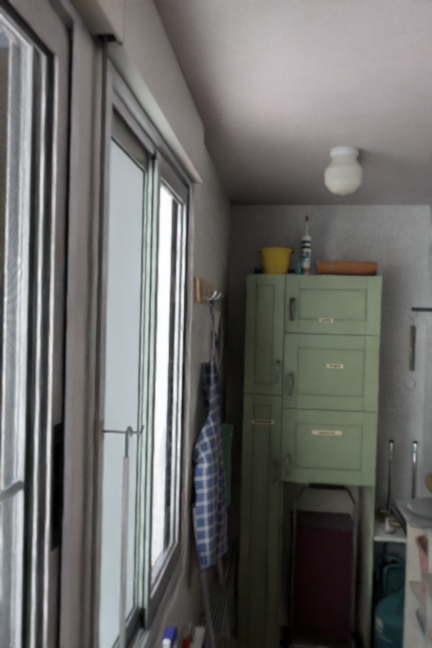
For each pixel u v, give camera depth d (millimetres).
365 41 1345
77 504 928
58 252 840
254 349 2915
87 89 921
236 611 3399
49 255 823
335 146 2173
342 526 3042
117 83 1085
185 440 1997
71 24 866
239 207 3362
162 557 1737
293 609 3009
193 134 1739
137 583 1503
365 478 2861
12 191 823
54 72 822
